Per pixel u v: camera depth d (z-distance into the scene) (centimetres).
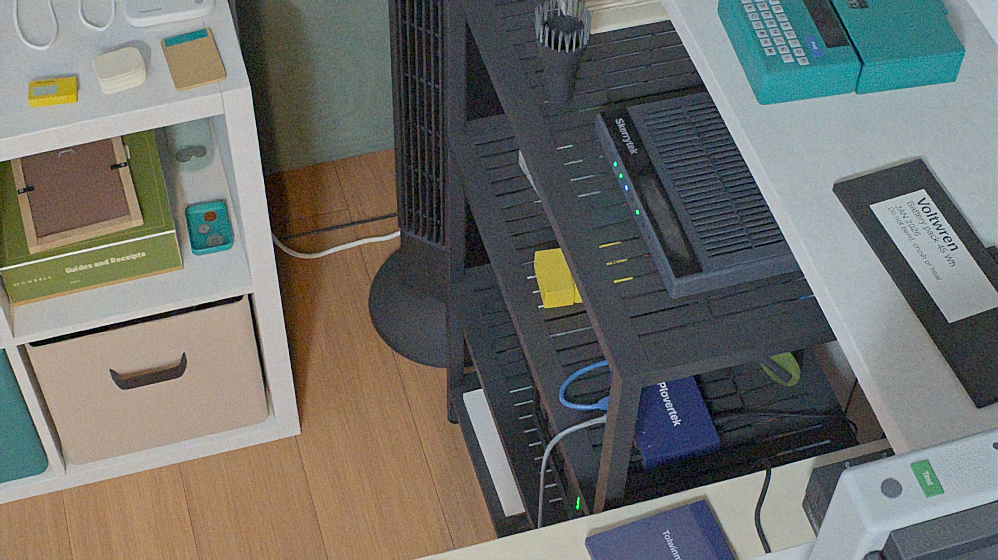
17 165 215.2
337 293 265.2
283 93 246.6
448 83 189.5
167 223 211.2
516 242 187.4
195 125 233.8
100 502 239.7
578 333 179.7
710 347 143.2
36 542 235.1
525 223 189.2
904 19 128.3
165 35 191.3
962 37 132.6
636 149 152.8
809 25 127.4
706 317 145.2
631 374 141.1
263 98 246.0
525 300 182.3
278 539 237.1
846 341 113.9
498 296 220.4
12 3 194.4
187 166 228.8
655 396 171.6
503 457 233.4
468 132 197.8
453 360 236.4
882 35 127.0
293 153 257.8
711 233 146.8
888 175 121.6
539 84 162.5
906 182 121.3
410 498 242.1
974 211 120.7
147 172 216.6
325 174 281.0
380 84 251.1
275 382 235.2
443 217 238.0
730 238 147.6
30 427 228.7
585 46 154.3
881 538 83.4
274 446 246.9
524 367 213.3
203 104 186.1
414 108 223.2
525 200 191.3
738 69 129.1
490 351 214.7
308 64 243.3
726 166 151.9
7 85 185.7
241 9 230.0
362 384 254.4
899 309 114.8
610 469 153.4
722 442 171.5
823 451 171.2
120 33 191.4
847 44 126.1
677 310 145.6
